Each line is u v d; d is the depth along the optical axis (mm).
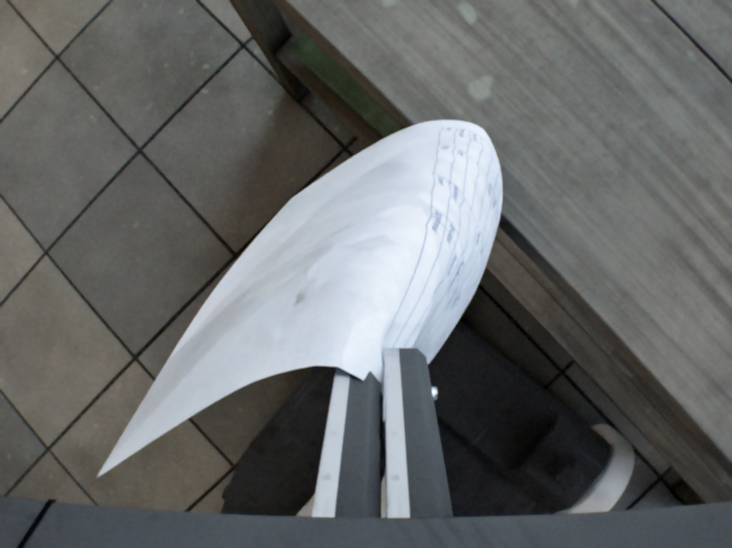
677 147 286
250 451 881
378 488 77
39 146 1090
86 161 1082
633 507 1000
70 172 1084
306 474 875
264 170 1055
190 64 1067
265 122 1056
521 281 783
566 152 291
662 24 287
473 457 856
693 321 285
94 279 1078
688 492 943
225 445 1057
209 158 1063
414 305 145
